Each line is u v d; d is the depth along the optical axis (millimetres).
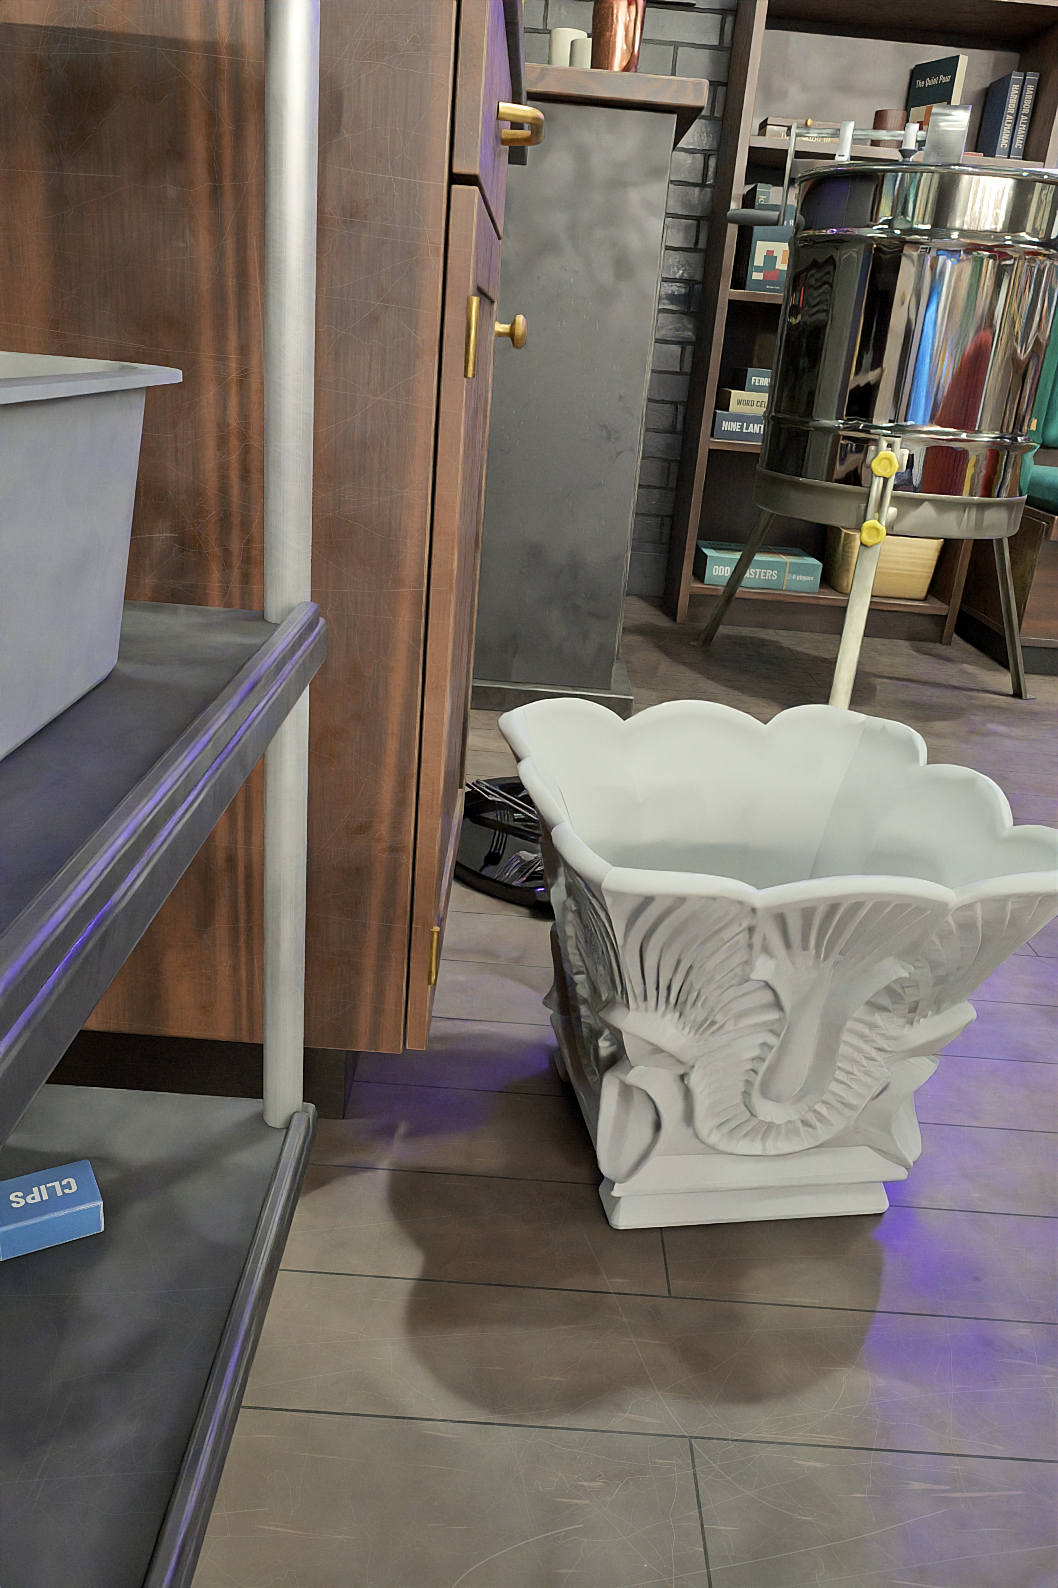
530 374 1991
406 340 771
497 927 1382
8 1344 576
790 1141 926
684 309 3044
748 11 2620
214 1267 633
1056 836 862
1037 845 878
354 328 768
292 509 608
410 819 894
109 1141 721
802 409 2170
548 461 2042
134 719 465
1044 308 2033
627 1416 765
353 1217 915
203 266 756
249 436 793
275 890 687
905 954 823
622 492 2060
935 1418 784
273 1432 733
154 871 360
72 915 293
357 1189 945
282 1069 731
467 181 771
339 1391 765
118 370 452
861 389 2078
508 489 2060
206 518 813
